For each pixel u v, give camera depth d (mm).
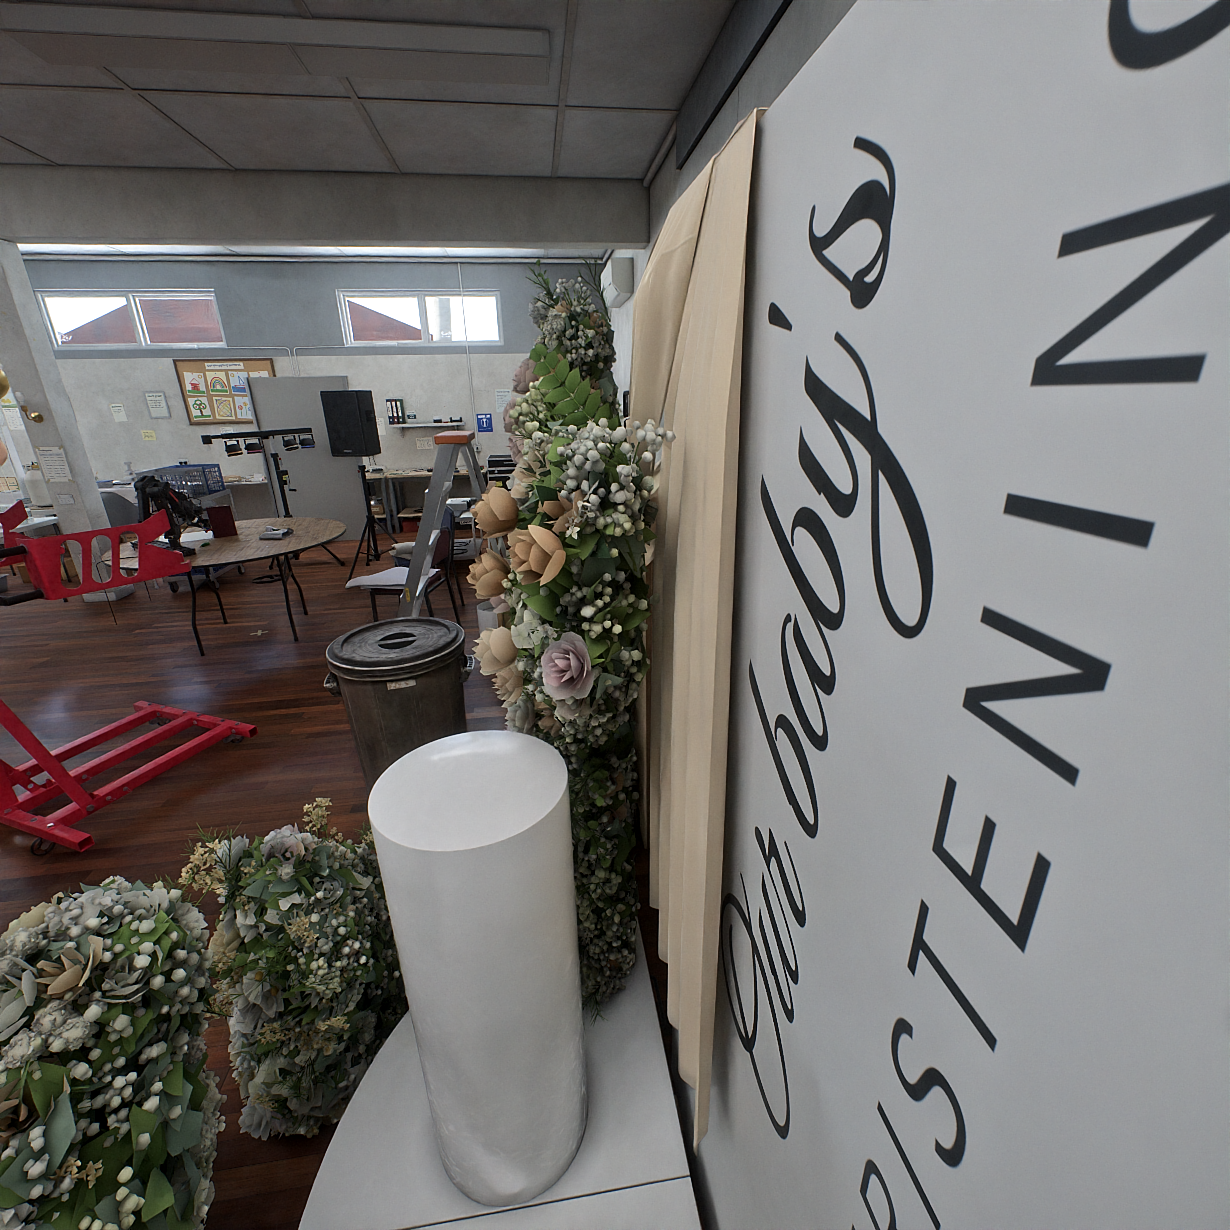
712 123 3133
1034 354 281
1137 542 239
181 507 3896
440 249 6923
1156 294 225
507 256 7337
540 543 738
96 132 3785
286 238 4619
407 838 849
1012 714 310
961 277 325
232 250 6763
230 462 7787
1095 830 267
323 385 6034
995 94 293
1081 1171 287
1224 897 216
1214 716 216
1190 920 229
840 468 467
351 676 2187
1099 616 258
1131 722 247
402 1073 1358
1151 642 236
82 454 5097
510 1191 1115
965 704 345
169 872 2228
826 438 486
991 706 324
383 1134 1246
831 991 549
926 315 355
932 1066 401
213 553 3874
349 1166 1195
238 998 1255
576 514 757
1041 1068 307
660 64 3147
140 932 846
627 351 6454
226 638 4443
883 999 458
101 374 7247
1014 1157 331
